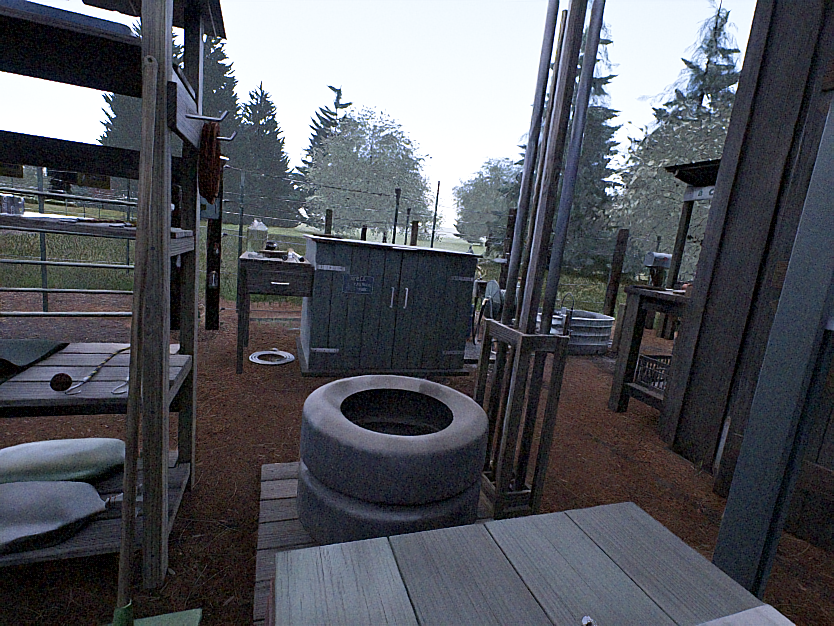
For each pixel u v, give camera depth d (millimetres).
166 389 1065
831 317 728
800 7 1819
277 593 481
